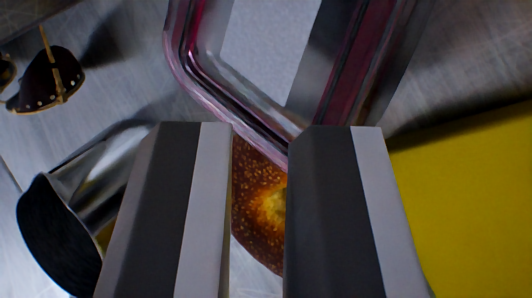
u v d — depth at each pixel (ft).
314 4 1.429
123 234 0.285
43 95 2.066
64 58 2.098
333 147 0.342
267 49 1.530
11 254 2.817
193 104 2.010
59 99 2.070
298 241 0.291
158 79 2.042
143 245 0.274
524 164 1.470
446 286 1.688
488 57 1.520
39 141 2.443
